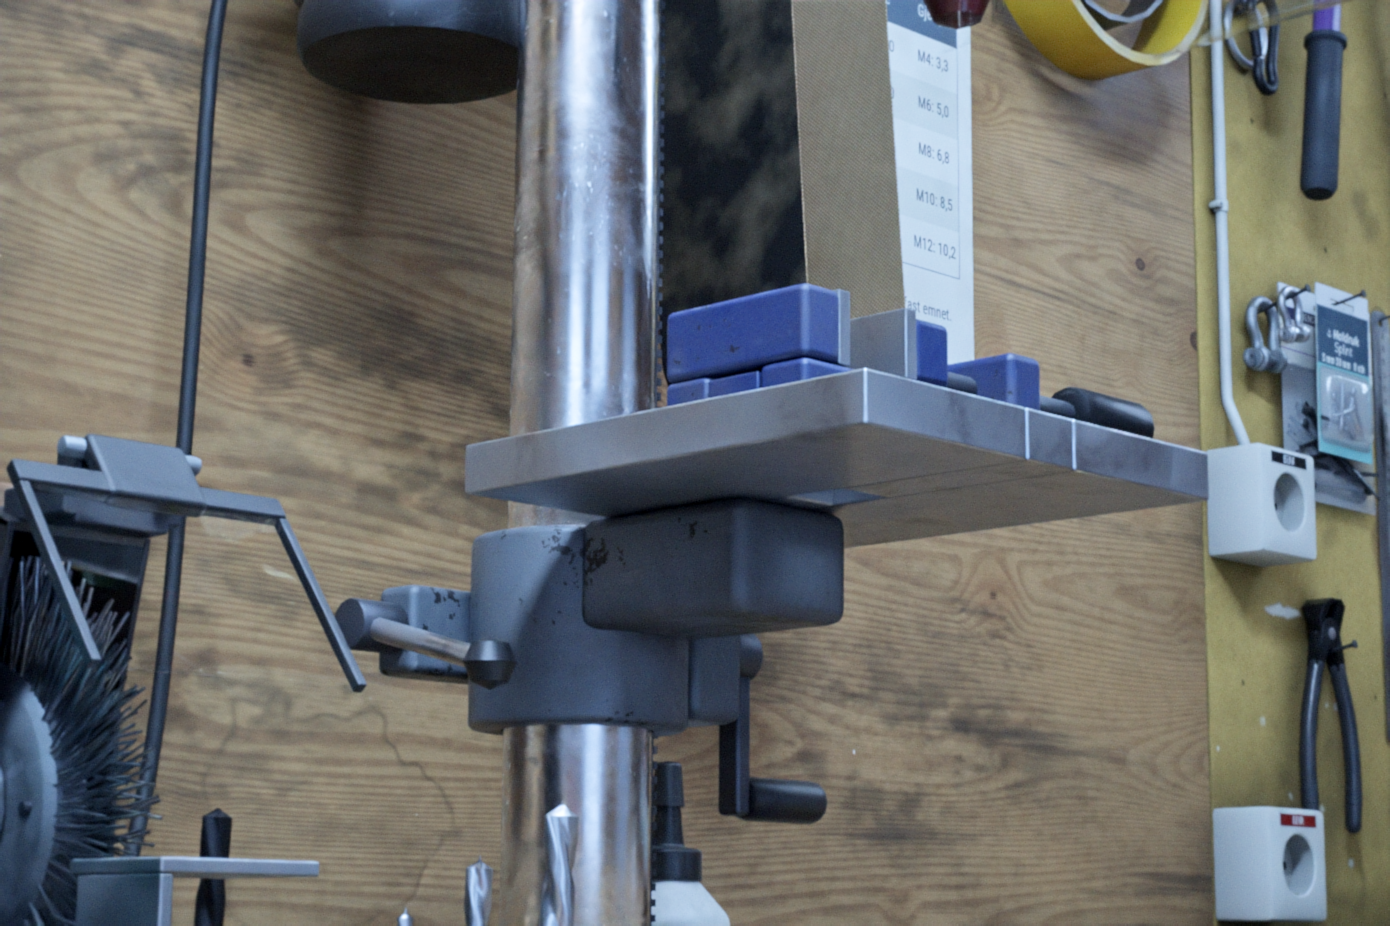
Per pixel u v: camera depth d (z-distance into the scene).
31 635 0.724
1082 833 1.561
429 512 1.220
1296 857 1.679
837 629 1.421
